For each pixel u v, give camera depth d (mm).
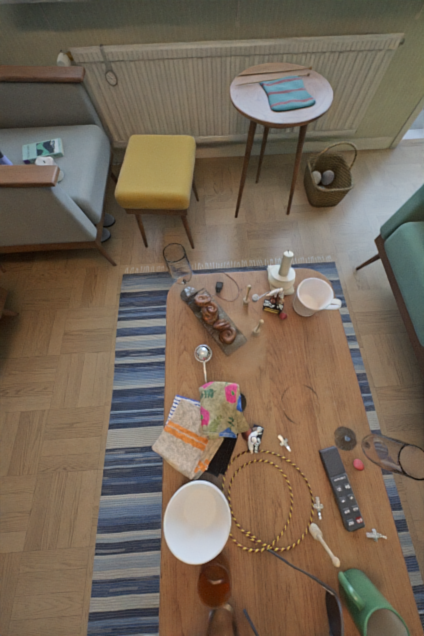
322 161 1459
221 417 515
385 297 1240
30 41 1068
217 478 527
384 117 1468
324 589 460
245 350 631
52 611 817
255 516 502
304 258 1330
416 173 1565
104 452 990
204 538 468
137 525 897
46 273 1306
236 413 505
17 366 1122
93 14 1007
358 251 1345
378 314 1205
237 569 471
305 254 1340
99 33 1059
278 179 1553
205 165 1605
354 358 1121
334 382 600
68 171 993
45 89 996
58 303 1239
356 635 437
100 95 1215
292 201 1483
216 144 1557
